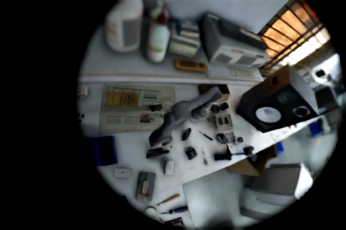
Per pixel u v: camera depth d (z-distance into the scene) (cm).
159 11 39.0
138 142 75.7
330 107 181.4
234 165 161.2
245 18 66.0
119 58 36.1
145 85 95.0
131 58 38.2
